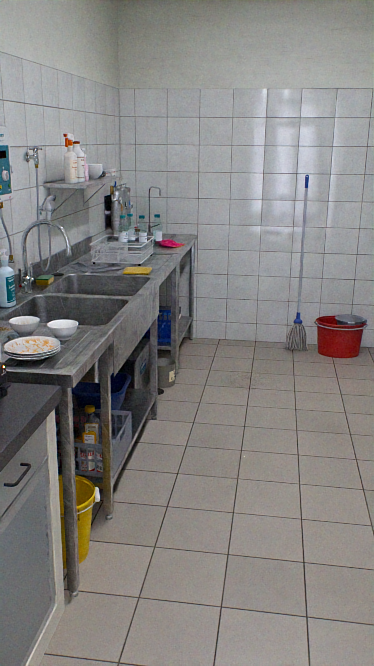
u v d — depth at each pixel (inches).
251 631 85.14
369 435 141.68
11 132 116.51
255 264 199.51
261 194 193.03
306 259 196.74
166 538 104.43
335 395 163.53
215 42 182.67
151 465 127.54
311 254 196.07
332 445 136.80
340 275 196.64
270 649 82.24
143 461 129.08
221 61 183.88
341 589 93.25
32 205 128.07
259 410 153.94
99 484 107.38
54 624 84.49
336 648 82.58
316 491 118.87
